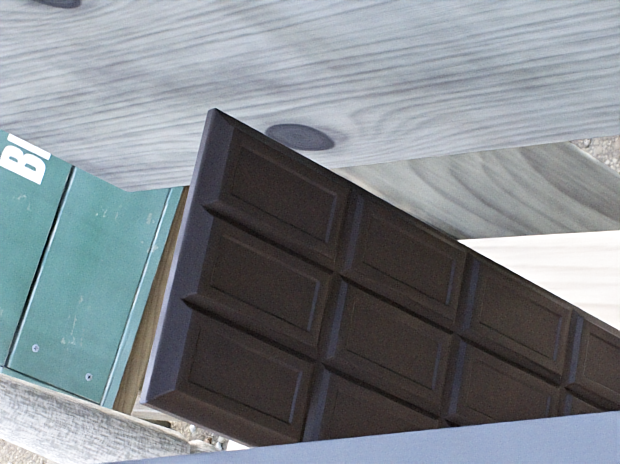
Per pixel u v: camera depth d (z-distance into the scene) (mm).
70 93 509
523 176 630
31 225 1761
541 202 635
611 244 524
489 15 372
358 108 451
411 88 426
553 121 421
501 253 562
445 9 375
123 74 478
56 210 1781
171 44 445
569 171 645
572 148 647
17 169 1751
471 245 575
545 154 637
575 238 537
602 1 350
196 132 511
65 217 1787
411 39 397
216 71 455
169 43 444
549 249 545
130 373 1881
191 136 516
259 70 445
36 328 1763
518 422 63
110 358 1819
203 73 459
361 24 396
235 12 411
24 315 1757
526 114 421
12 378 448
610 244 524
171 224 1872
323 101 454
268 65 439
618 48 369
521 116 424
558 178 642
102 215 1816
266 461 61
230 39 429
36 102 527
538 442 60
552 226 639
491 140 446
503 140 444
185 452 473
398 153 477
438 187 602
